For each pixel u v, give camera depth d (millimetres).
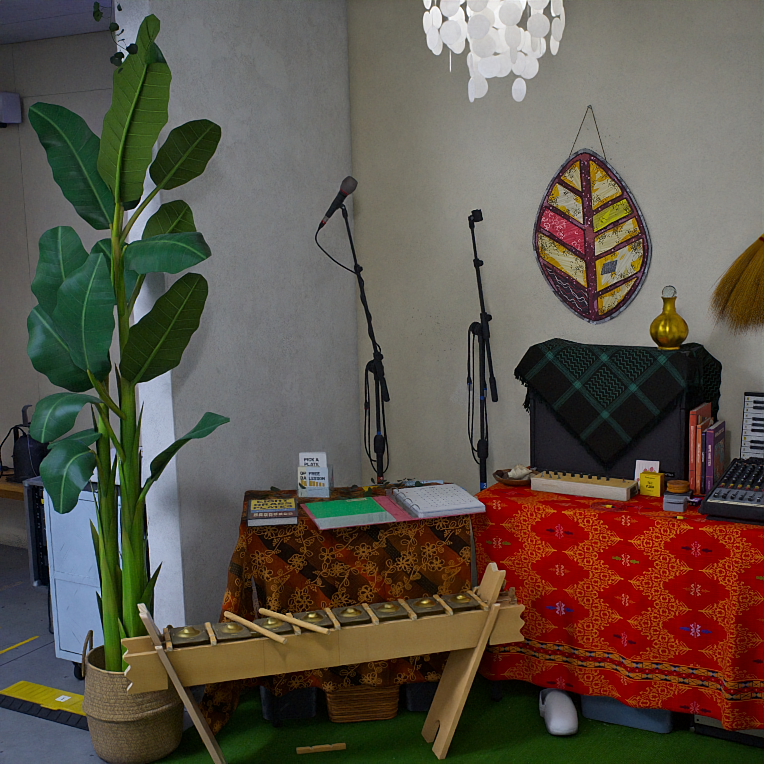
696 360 3893
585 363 3998
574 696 4049
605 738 3731
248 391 4157
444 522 3771
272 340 4267
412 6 4426
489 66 2852
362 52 4567
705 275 4010
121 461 3556
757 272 3880
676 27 3934
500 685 4027
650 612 3631
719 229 3962
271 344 4263
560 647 3818
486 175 4375
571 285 4255
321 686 3817
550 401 4083
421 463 4715
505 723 3858
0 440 6001
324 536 3744
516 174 4312
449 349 4569
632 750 3645
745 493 3594
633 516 3618
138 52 3306
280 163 4248
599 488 3838
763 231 3889
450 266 4511
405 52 4471
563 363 4043
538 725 3836
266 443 4270
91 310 3264
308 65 4368
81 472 3472
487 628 3603
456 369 4566
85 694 3665
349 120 4636
